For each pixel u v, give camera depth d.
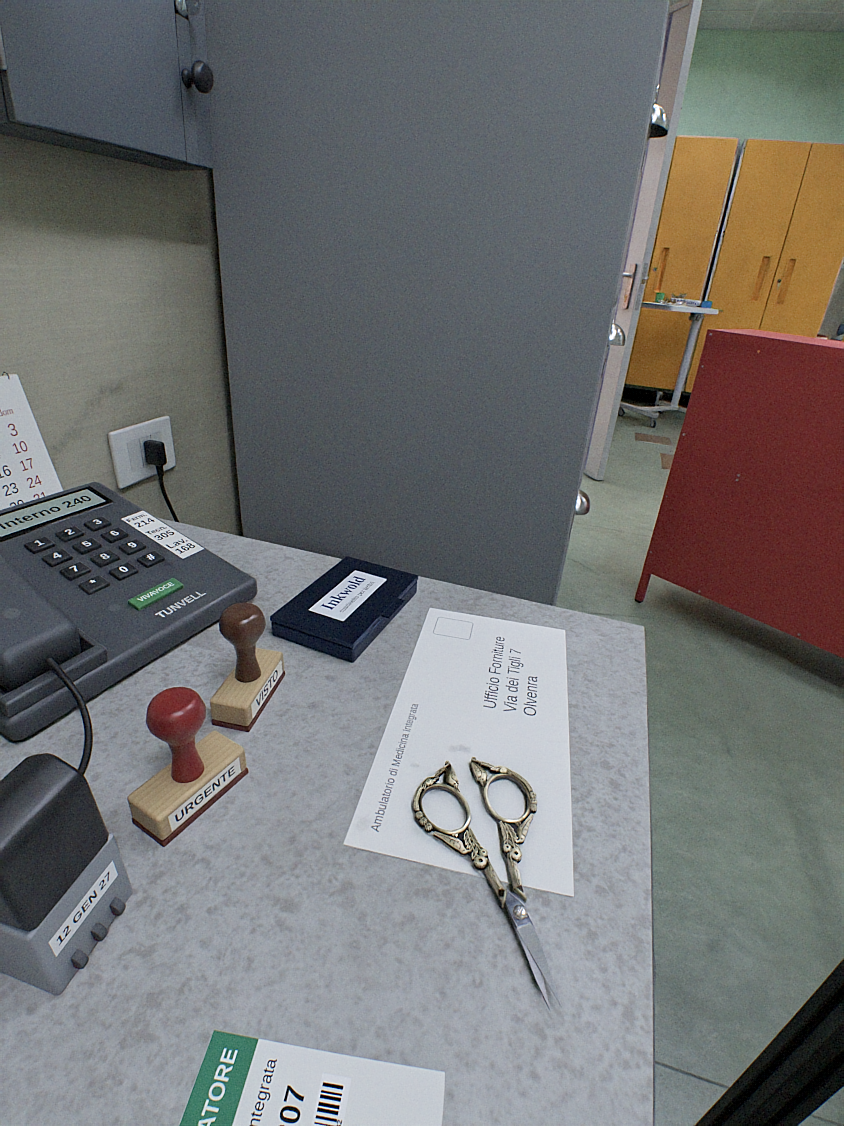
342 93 0.700
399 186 0.727
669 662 1.640
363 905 0.240
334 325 0.838
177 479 0.920
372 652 0.400
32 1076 0.177
